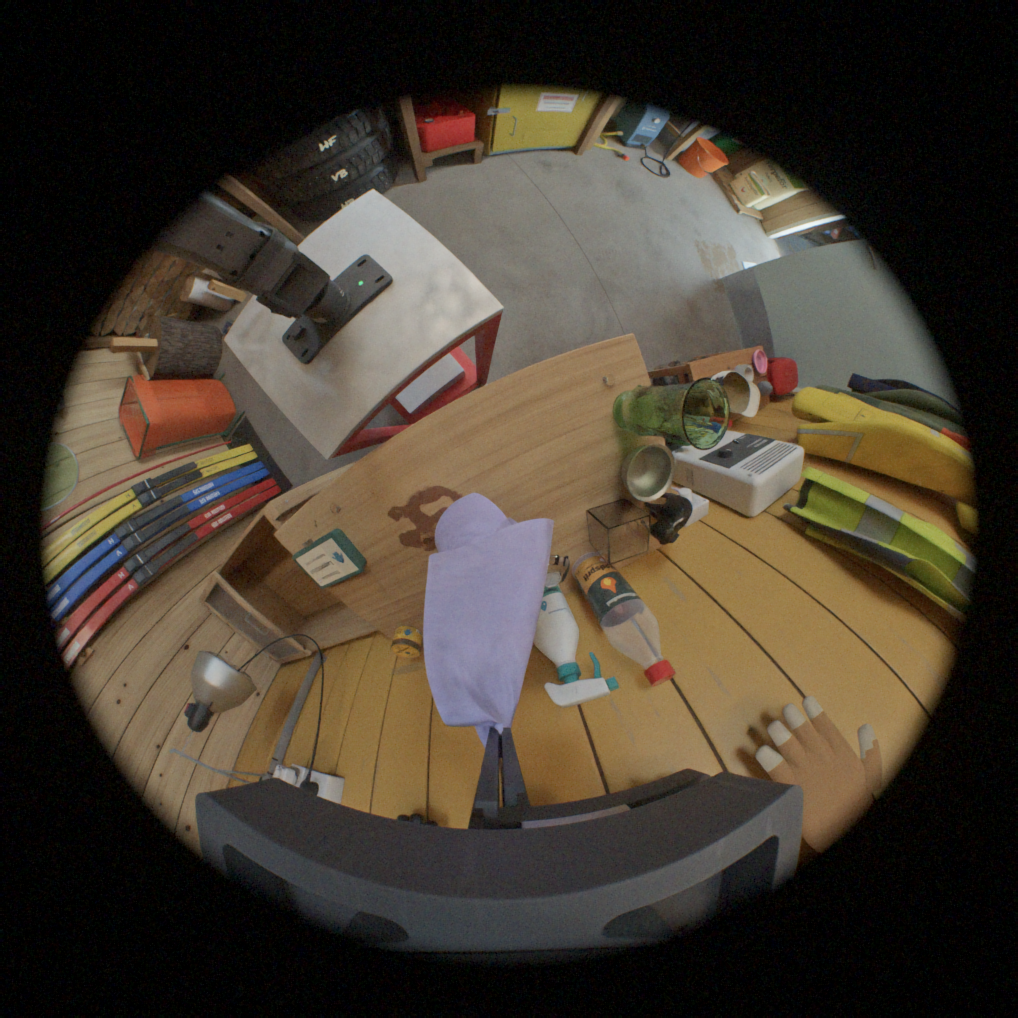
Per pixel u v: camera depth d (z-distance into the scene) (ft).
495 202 1.418
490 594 0.489
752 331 2.324
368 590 1.352
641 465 1.144
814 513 0.811
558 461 1.095
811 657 0.446
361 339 0.734
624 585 1.094
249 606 1.678
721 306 2.401
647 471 1.163
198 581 1.658
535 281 2.337
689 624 0.976
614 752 0.656
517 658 0.394
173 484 1.331
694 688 0.714
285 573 2.654
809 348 1.441
